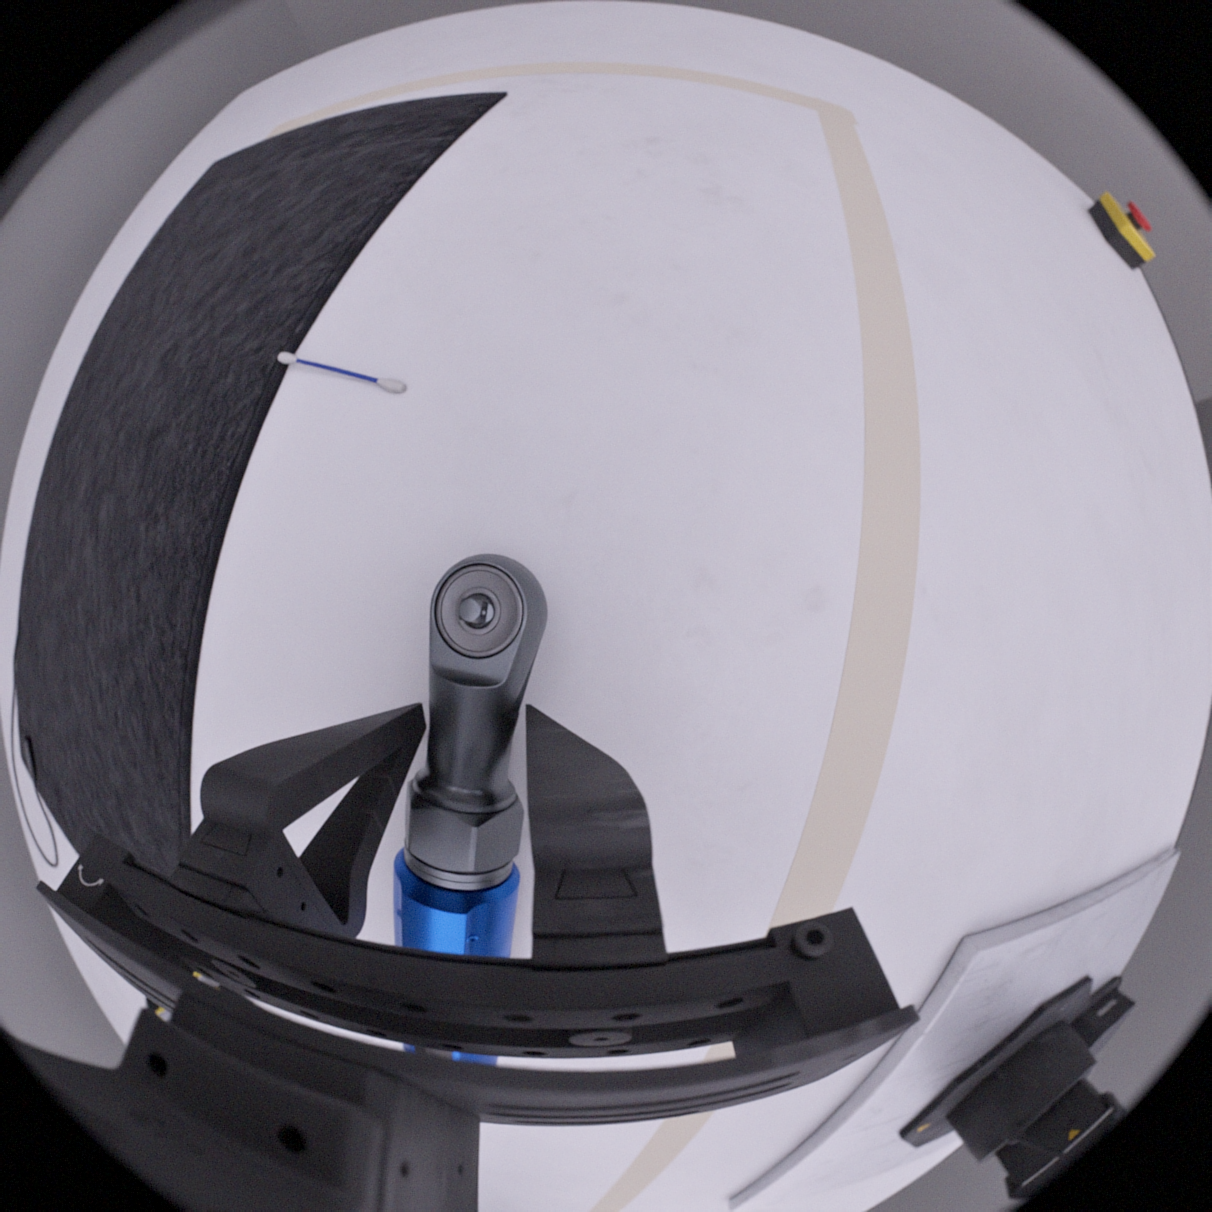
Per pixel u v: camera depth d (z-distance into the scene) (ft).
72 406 0.551
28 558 0.548
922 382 0.492
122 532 0.522
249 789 0.210
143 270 0.554
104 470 0.531
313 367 0.524
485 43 0.550
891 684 0.486
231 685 0.517
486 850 0.386
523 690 0.451
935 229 0.495
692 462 0.501
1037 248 0.484
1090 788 0.460
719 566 0.498
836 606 0.492
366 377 0.504
